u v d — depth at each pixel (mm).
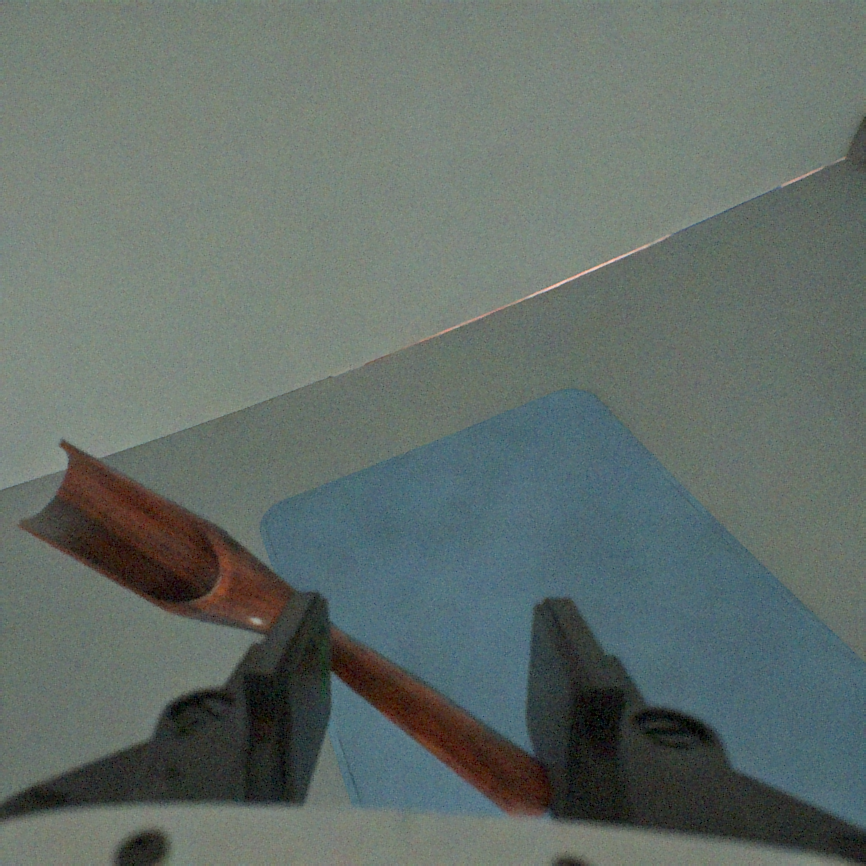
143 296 539
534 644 128
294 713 102
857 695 405
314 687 119
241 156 492
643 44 544
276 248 547
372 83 490
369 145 517
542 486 533
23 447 606
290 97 478
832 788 379
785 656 424
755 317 603
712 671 424
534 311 664
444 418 600
